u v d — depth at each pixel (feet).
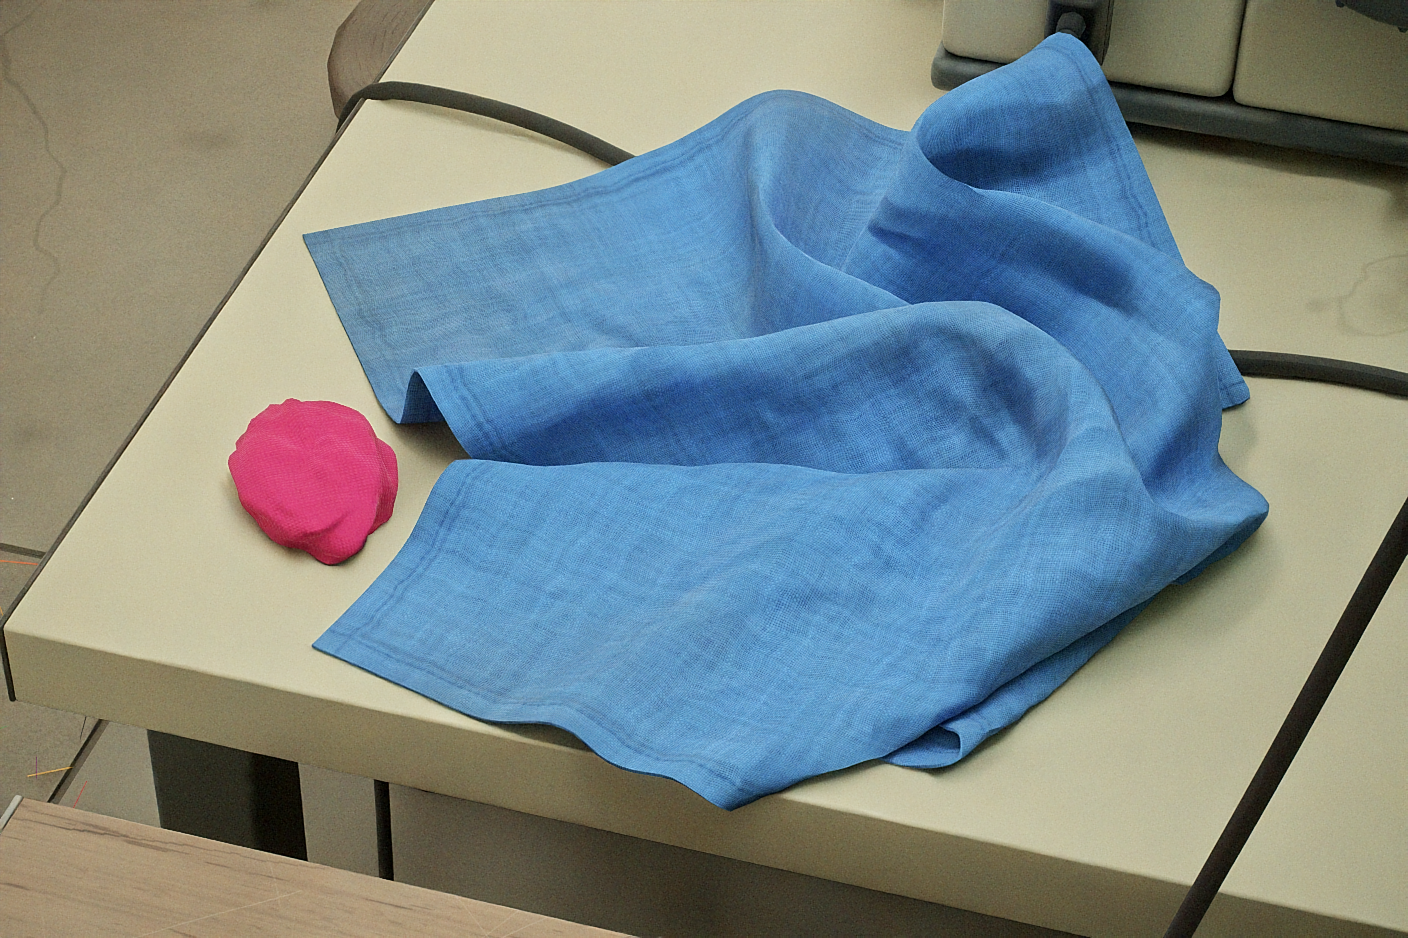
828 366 2.463
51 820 2.216
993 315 2.463
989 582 2.325
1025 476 2.447
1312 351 2.688
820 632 2.354
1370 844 2.221
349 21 5.040
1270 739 2.305
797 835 2.271
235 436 2.567
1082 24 2.746
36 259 7.006
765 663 2.339
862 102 2.993
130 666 2.363
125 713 2.400
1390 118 2.835
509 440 2.473
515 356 2.653
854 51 3.067
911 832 2.235
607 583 2.402
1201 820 2.237
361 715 2.323
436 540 2.438
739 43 3.075
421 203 2.842
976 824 2.230
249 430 2.520
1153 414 2.488
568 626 2.372
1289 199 2.874
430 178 2.875
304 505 2.435
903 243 2.588
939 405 2.489
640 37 3.080
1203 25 2.828
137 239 7.075
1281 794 2.259
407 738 2.325
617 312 2.677
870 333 2.460
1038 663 2.332
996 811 2.240
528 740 2.290
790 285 2.599
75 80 7.606
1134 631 2.397
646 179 2.848
